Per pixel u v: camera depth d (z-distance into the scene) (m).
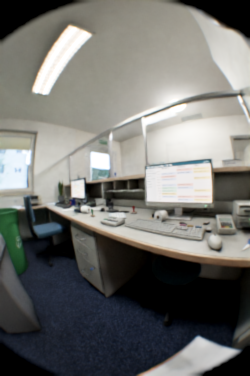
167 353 0.183
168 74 1.041
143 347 0.270
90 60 0.784
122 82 1.268
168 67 0.908
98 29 0.329
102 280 0.769
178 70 0.925
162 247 0.412
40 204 1.813
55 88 1.127
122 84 1.312
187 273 0.511
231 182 0.738
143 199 1.349
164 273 0.557
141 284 0.955
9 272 0.371
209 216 0.734
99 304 0.691
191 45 0.438
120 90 1.451
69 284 0.896
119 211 1.180
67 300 0.674
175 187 0.820
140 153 3.354
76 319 0.487
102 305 0.682
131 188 1.290
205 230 0.506
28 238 1.753
